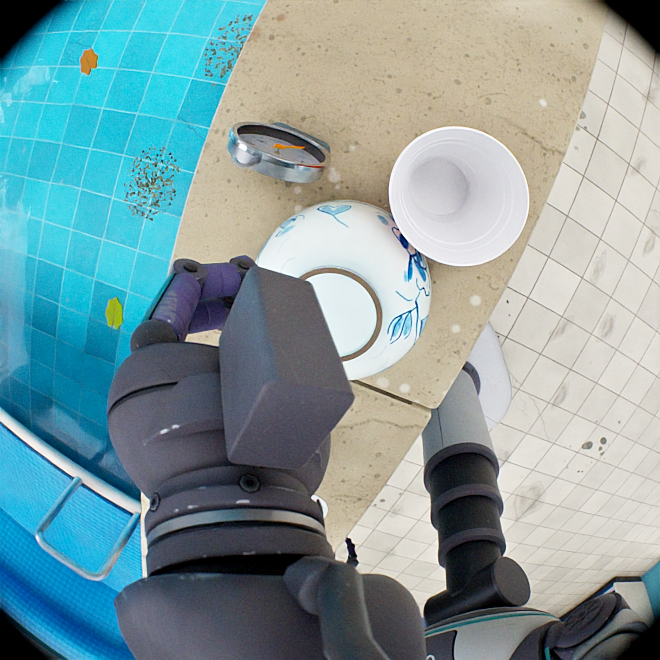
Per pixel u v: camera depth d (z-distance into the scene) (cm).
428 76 26.0
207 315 13.2
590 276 108.7
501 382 100.0
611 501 145.5
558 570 170.9
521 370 125.5
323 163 25.7
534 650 24.8
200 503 6.0
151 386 7.6
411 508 157.4
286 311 6.7
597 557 164.8
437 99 26.7
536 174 27.8
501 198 22.3
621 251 103.1
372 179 30.3
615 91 80.9
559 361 122.1
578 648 20.3
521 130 26.5
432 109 27.1
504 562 44.9
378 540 169.1
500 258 31.3
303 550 5.9
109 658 72.8
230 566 5.3
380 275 24.4
